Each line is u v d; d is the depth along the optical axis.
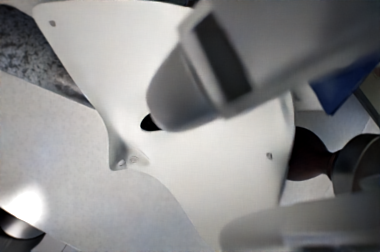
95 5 0.107
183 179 0.166
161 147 0.159
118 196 0.182
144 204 0.189
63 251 0.994
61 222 0.171
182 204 0.167
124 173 0.183
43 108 0.162
